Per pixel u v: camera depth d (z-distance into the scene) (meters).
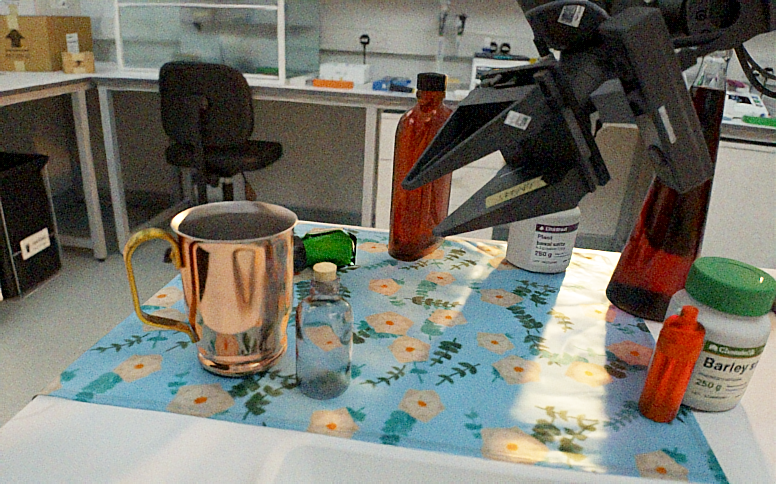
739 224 2.110
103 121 2.351
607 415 0.381
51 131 3.022
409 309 0.509
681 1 0.379
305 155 3.010
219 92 2.116
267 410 0.368
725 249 2.158
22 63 2.379
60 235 2.555
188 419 0.356
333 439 0.294
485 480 0.280
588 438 0.358
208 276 0.357
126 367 0.403
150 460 0.320
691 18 0.372
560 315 0.514
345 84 2.204
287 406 0.373
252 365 0.397
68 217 3.074
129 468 0.312
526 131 0.340
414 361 0.431
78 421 0.346
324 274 0.352
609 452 0.346
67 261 2.535
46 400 0.362
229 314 0.368
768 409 0.392
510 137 0.343
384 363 0.426
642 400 0.381
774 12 0.365
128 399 0.370
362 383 0.401
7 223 2.078
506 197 0.377
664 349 0.358
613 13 0.370
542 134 0.370
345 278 0.564
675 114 0.322
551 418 0.376
